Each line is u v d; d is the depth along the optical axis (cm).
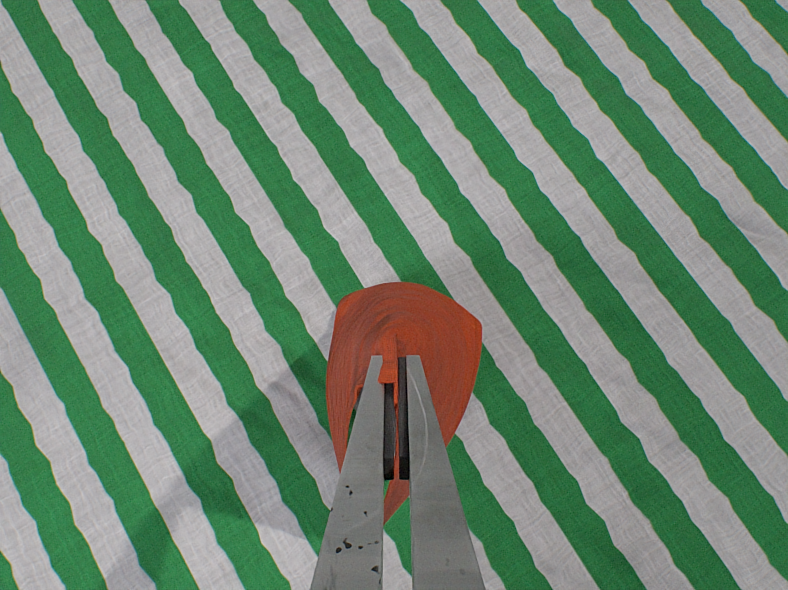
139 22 44.9
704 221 40.9
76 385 38.8
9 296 40.2
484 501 37.0
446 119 42.8
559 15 44.6
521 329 39.4
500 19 44.6
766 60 43.6
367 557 9.7
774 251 40.4
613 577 35.9
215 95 43.4
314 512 36.9
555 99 43.1
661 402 38.2
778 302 39.6
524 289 40.0
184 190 41.8
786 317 39.4
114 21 44.9
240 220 41.2
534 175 41.8
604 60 43.8
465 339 34.8
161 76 43.8
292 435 37.4
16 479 37.5
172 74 43.8
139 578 36.2
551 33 44.2
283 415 37.7
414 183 41.7
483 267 40.3
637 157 42.0
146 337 39.5
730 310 39.5
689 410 38.1
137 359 39.2
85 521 36.9
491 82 43.4
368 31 44.5
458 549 9.8
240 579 36.1
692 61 43.7
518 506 36.9
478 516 36.8
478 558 36.3
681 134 42.4
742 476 37.2
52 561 36.5
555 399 38.3
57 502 37.2
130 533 36.8
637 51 43.9
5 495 37.3
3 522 37.0
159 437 38.0
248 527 36.8
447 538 10.0
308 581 36.1
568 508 36.8
